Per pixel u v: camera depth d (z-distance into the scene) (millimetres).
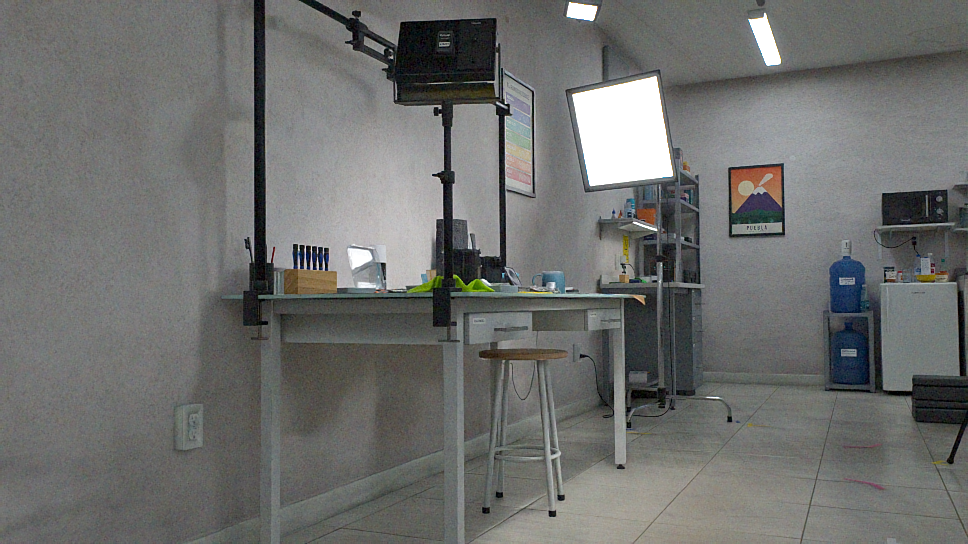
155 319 2114
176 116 2194
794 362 7002
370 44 3078
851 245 6841
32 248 1808
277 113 2575
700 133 7381
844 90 6896
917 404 4859
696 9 5550
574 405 5144
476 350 3873
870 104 6811
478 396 3883
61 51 1885
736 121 7253
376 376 3068
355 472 2930
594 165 4876
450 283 2030
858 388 6453
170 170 2171
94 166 1957
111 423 1987
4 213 1752
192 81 2250
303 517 2635
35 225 1816
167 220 2157
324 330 2338
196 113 2260
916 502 2941
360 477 2958
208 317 2285
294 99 2654
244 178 2430
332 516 2784
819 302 6932
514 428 4247
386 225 3155
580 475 3407
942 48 6495
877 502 2941
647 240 6612
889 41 6298
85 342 1925
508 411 4210
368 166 3047
